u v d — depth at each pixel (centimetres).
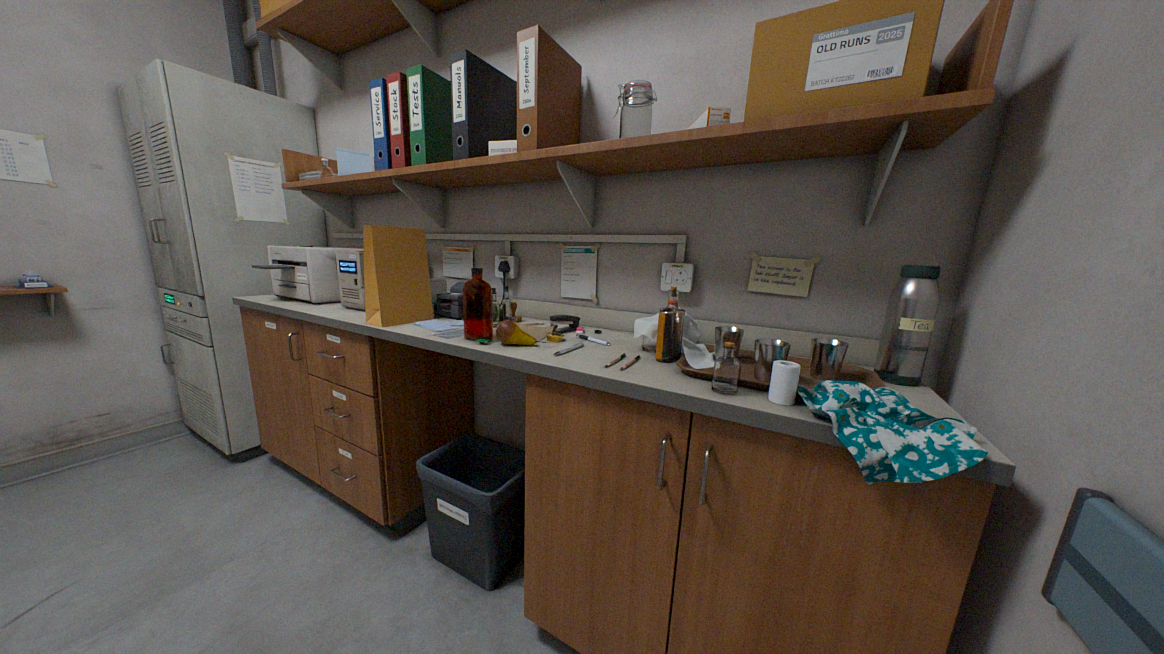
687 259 115.8
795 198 99.1
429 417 153.8
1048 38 67.5
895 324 80.8
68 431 187.0
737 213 106.7
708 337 114.8
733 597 75.3
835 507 63.4
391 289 123.8
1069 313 52.4
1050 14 68.1
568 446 90.7
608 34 117.0
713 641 79.2
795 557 68.0
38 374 177.3
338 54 183.4
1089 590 40.5
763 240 104.4
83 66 176.8
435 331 118.6
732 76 101.9
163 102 157.1
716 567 76.2
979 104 61.0
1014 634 53.6
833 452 62.2
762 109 78.8
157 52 195.7
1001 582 57.8
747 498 70.7
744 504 71.2
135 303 200.4
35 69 166.3
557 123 113.2
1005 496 59.8
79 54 175.5
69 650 105.8
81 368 187.9
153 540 144.9
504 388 165.0
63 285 180.0
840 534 63.7
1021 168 69.3
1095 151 52.4
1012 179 71.7
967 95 61.5
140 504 164.2
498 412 169.4
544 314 145.2
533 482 98.7
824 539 65.1
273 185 192.2
